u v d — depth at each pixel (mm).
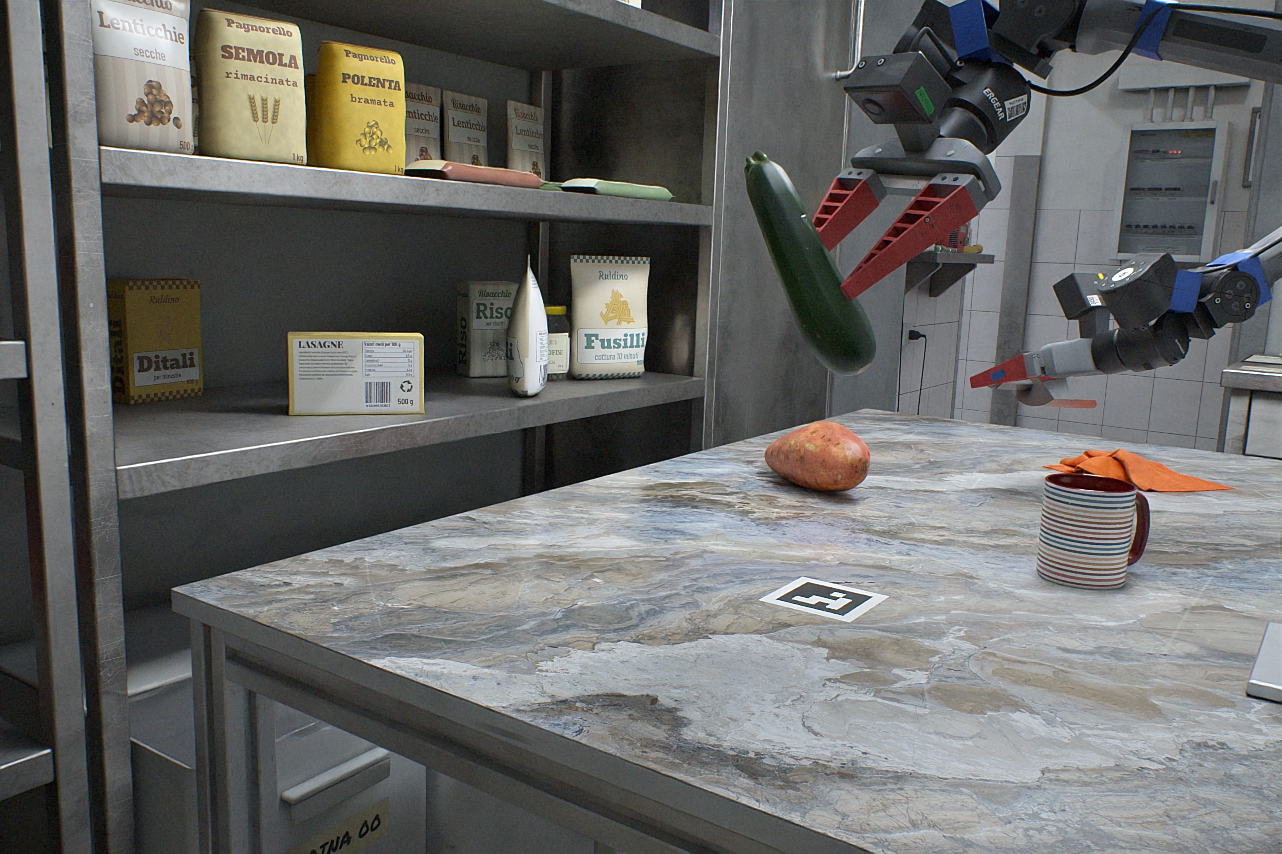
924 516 1252
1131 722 711
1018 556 1098
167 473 1091
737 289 2029
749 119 1985
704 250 1903
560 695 720
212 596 890
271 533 1739
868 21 2941
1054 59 4970
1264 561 1113
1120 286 1118
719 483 1387
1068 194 5007
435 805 1414
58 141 973
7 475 1389
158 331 1438
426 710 733
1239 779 637
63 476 1001
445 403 1525
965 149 799
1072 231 5017
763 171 833
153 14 1073
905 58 788
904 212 802
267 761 940
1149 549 1143
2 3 912
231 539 1678
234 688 901
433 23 1640
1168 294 1125
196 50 1165
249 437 1220
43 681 1026
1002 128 844
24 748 1028
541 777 706
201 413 1368
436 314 1977
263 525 1724
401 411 1416
